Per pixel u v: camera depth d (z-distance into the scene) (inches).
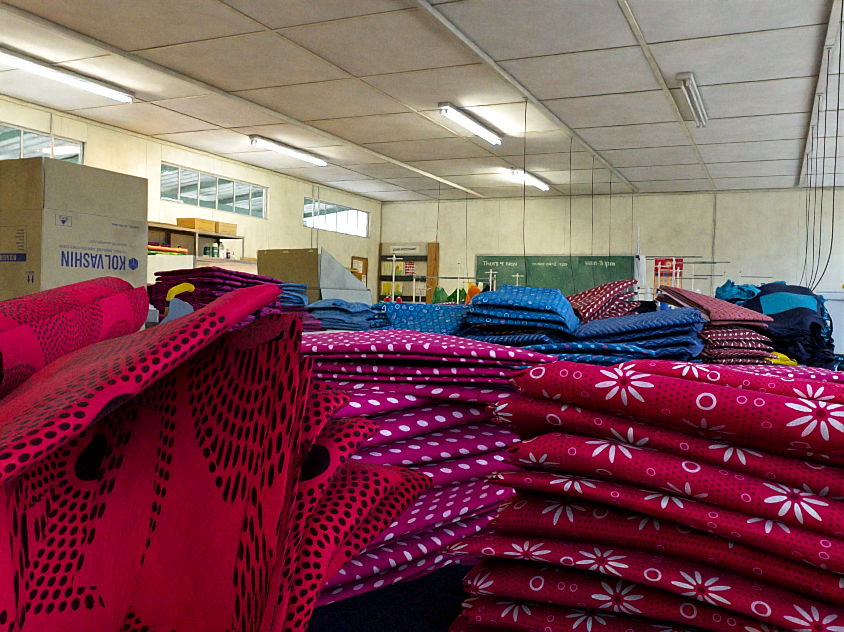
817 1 179.76
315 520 12.25
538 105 274.51
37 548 12.71
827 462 10.89
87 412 9.48
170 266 303.26
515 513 13.61
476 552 13.52
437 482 20.42
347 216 527.49
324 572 11.80
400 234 560.54
